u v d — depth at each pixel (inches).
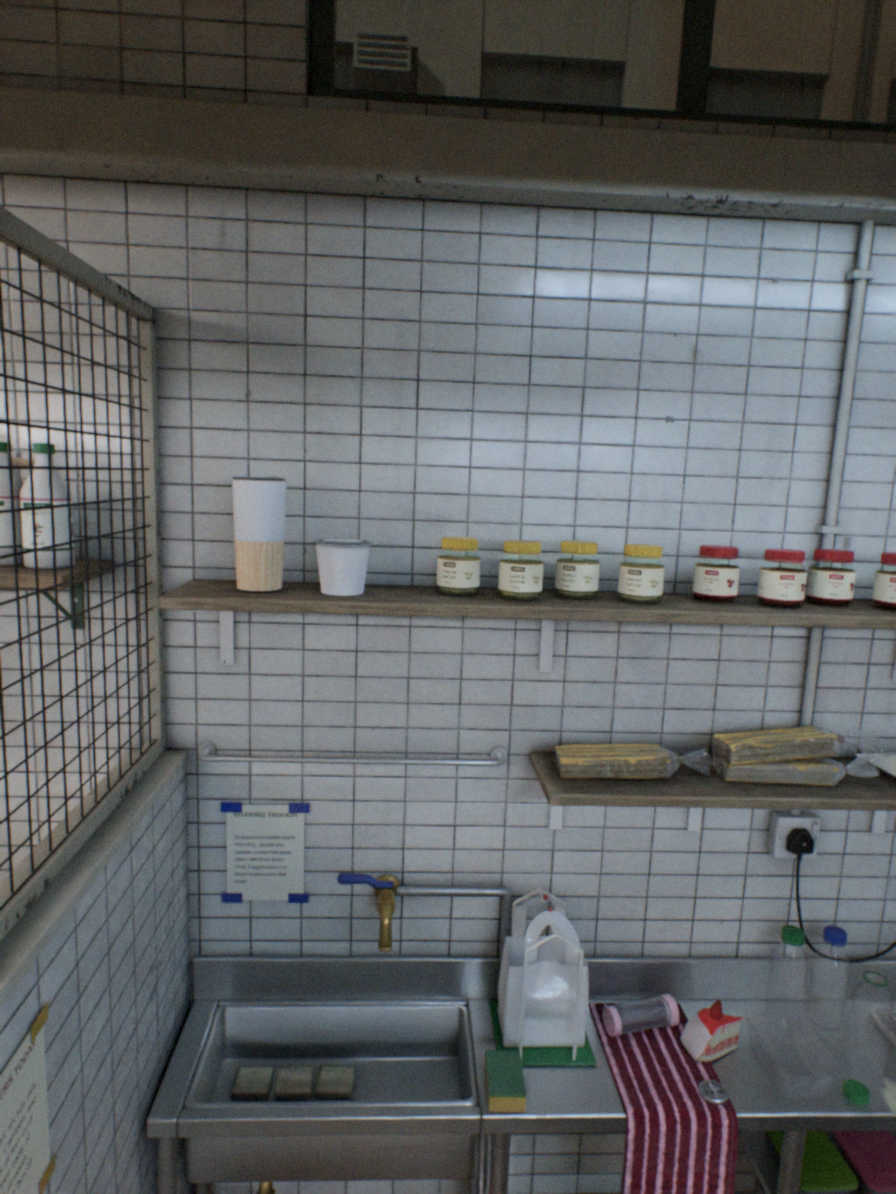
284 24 49.36
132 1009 46.96
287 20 49.33
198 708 56.70
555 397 54.19
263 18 49.24
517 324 53.22
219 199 50.91
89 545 54.29
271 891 59.31
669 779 53.86
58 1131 36.89
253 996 60.20
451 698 57.56
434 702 57.54
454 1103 51.19
